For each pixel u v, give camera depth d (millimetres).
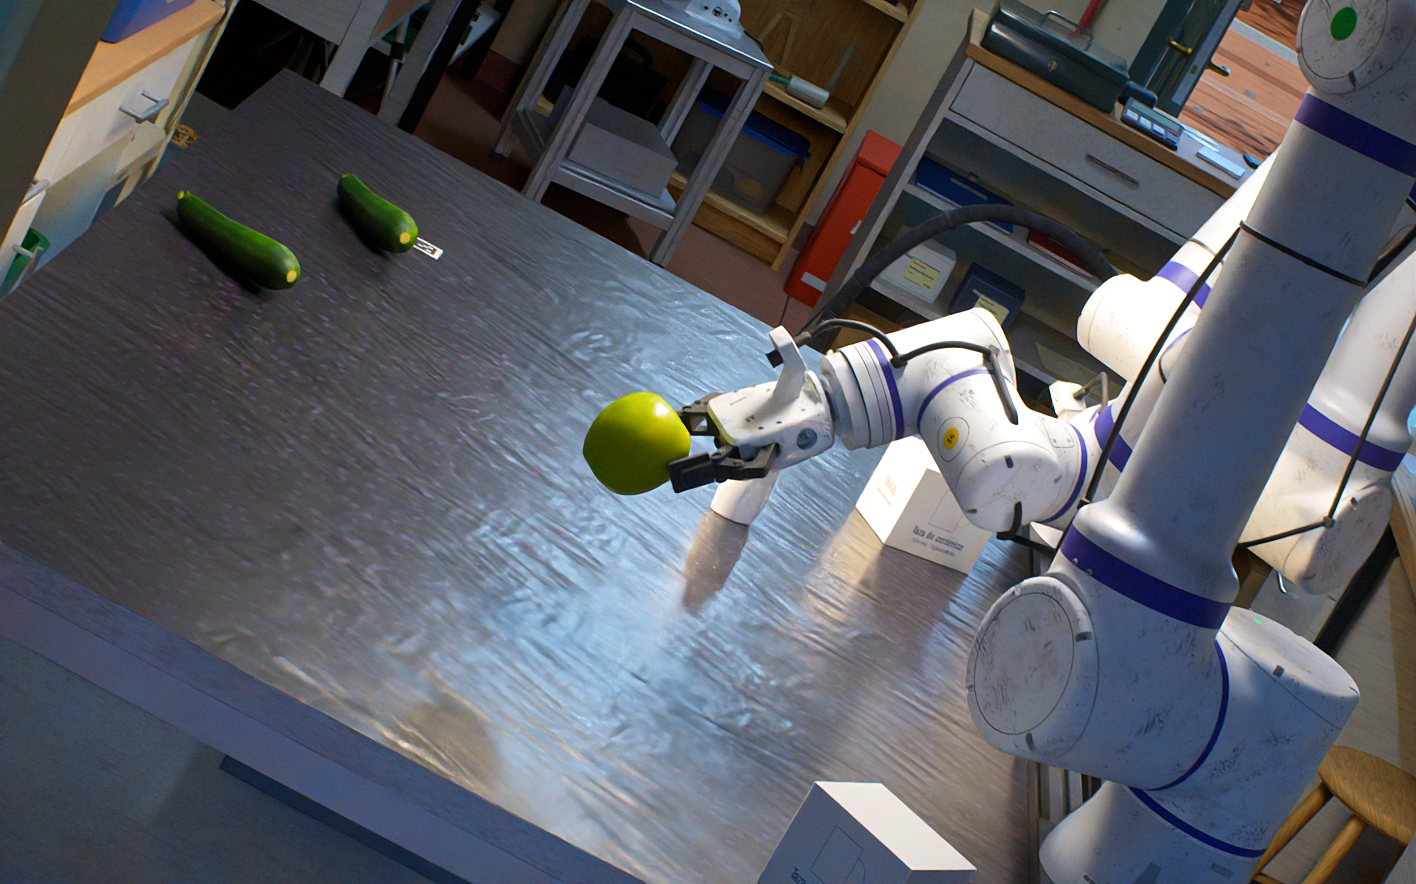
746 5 8944
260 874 3879
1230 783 3049
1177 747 2990
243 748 2812
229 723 2808
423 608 3101
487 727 2930
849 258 7517
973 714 3007
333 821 4075
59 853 3686
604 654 3223
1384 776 5640
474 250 4244
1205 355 2926
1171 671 2950
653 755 3059
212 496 3089
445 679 2979
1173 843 3081
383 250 4050
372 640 2976
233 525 3053
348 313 3767
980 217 5924
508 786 2841
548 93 8894
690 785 3039
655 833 2904
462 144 8349
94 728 3999
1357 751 5694
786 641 3512
